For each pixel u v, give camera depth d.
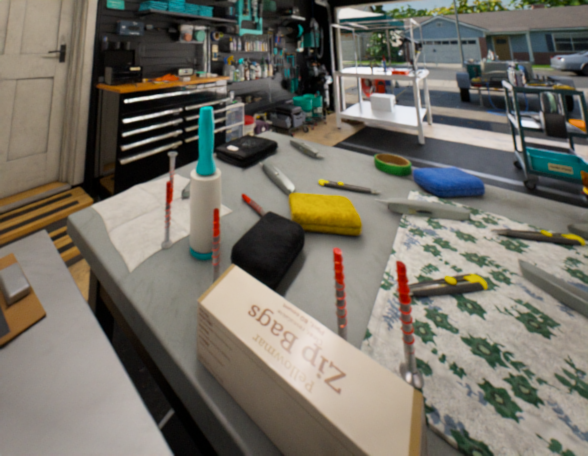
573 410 0.232
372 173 0.692
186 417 0.312
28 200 1.740
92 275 0.499
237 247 0.388
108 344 0.272
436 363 0.268
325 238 0.452
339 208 0.481
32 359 0.259
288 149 0.862
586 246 0.427
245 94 3.605
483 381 0.253
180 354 0.280
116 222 0.494
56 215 1.613
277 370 0.222
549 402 0.238
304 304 0.335
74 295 0.326
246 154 0.745
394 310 0.322
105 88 1.962
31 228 1.516
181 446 0.586
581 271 0.378
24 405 0.225
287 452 0.208
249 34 3.548
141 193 0.595
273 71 4.156
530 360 0.270
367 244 0.438
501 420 0.226
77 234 0.474
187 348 0.285
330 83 5.242
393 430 0.186
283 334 0.250
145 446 0.202
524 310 0.322
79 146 1.999
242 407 0.237
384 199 0.571
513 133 2.668
